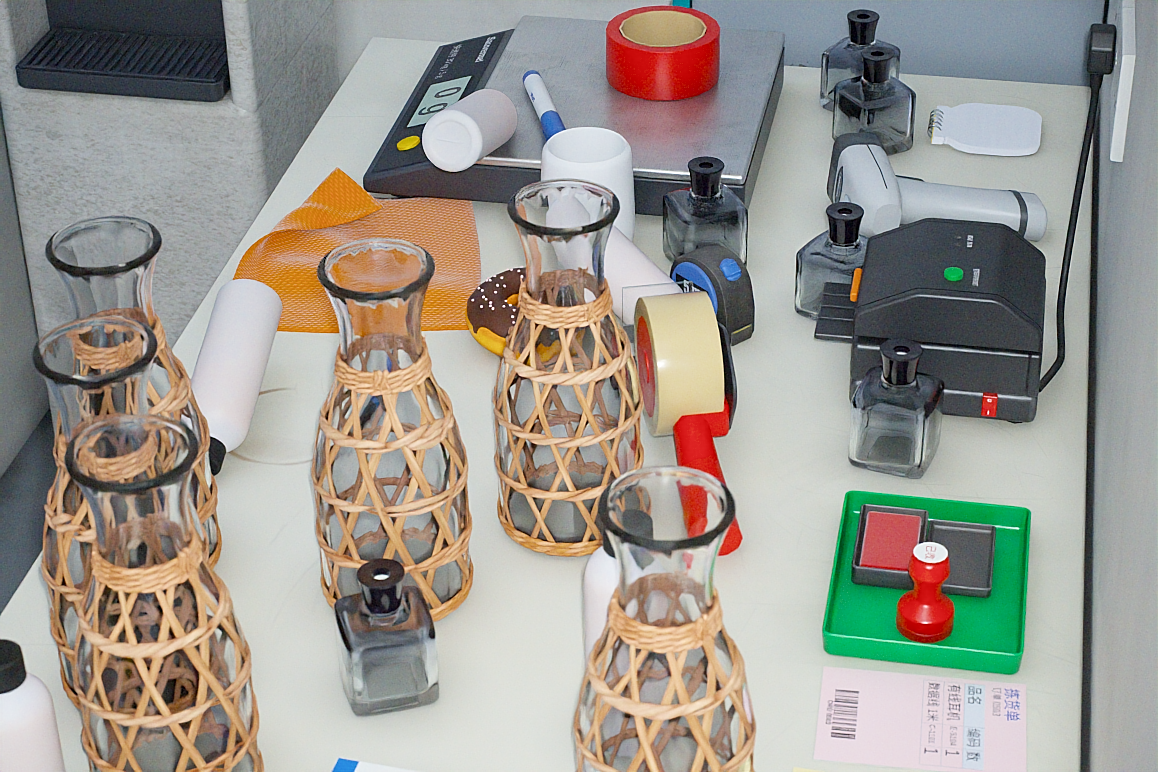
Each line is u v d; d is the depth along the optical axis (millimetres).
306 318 1894
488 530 1649
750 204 2050
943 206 1973
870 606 1567
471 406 1784
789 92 2239
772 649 1534
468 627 1557
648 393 1710
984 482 1690
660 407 1669
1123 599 1285
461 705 1491
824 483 1692
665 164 1991
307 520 1662
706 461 1654
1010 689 1495
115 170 2659
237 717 1363
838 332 1761
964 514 1641
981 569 1592
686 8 2148
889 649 1512
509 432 1581
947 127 2150
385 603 1456
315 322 1888
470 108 1913
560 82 2130
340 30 2908
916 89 2241
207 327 1770
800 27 2306
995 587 1583
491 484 1696
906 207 1970
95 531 1402
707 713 1269
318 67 2805
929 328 1716
